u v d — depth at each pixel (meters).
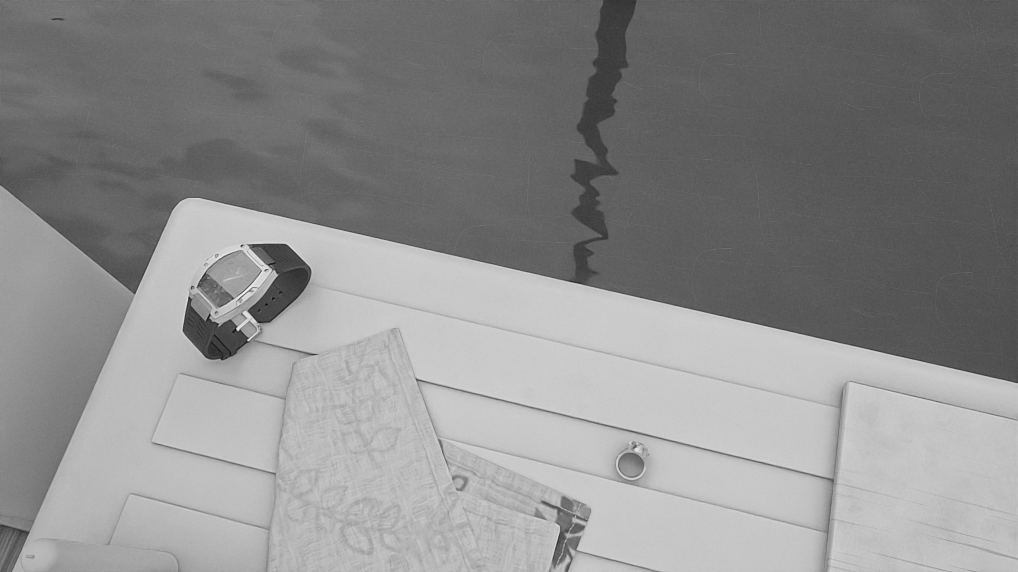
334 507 0.534
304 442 0.551
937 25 1.930
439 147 1.809
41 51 1.902
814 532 0.538
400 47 1.906
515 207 1.755
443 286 0.604
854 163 1.794
